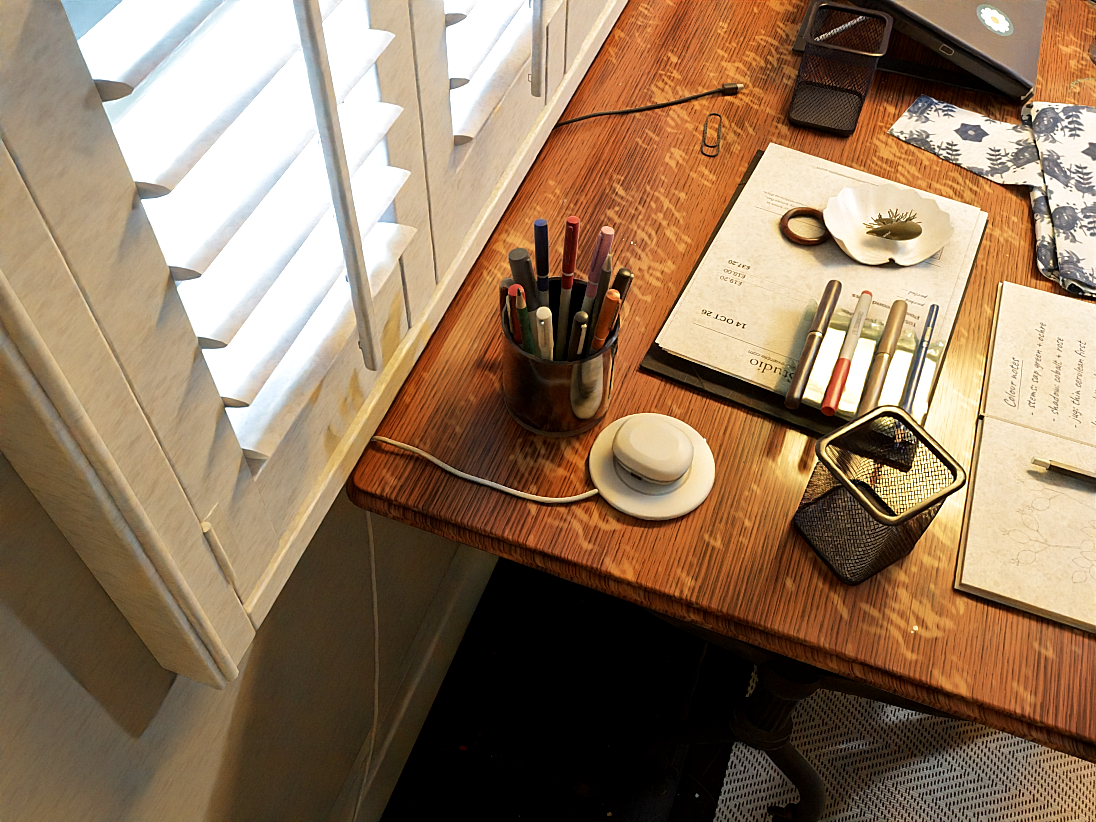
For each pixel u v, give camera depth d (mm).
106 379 445
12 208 364
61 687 569
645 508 758
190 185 522
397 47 630
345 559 950
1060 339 868
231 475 591
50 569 527
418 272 783
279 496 667
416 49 658
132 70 392
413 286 781
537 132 965
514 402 790
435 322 845
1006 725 684
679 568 739
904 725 1400
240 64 484
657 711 1410
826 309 831
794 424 818
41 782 578
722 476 787
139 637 633
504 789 1343
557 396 757
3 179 356
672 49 1124
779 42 1136
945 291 890
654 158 1013
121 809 679
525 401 776
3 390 406
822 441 687
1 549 486
